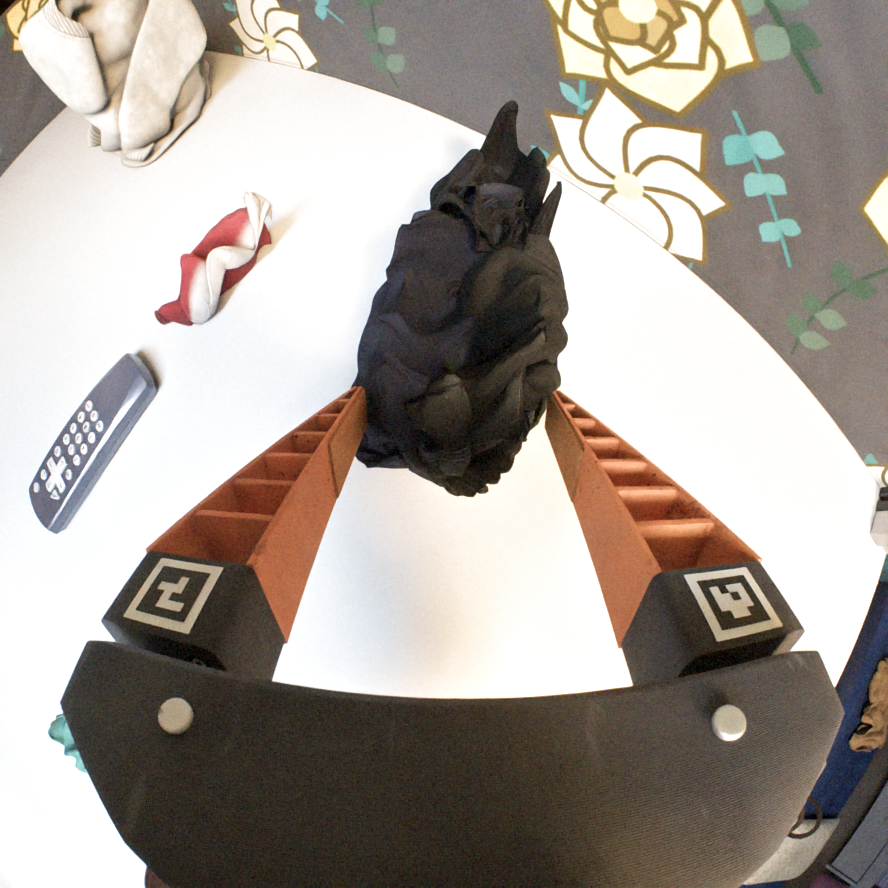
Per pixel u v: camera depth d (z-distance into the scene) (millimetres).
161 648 58
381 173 277
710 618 65
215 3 212
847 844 929
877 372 212
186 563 73
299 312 252
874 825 866
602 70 181
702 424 269
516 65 210
